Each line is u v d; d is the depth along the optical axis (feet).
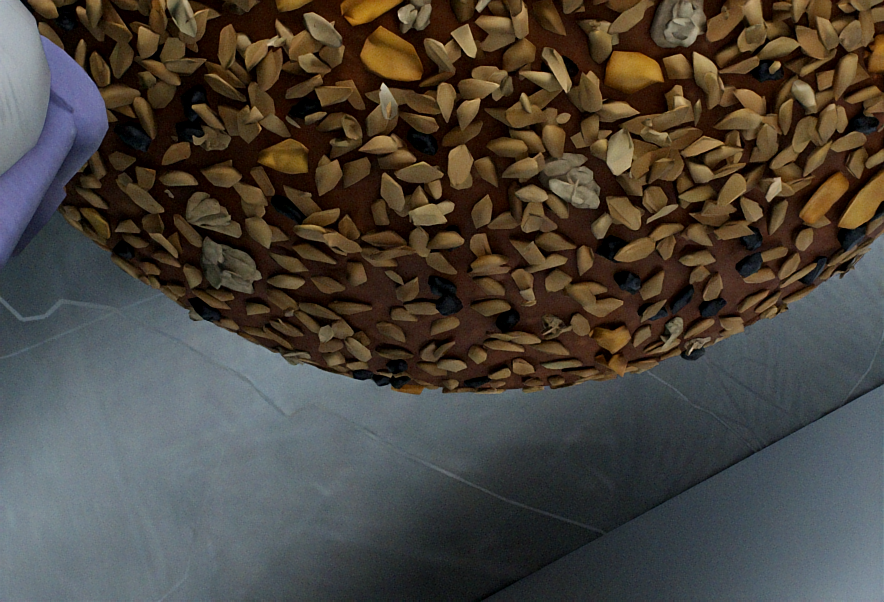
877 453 0.751
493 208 0.542
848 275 0.768
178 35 0.522
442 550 0.798
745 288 0.582
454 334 0.576
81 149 0.202
